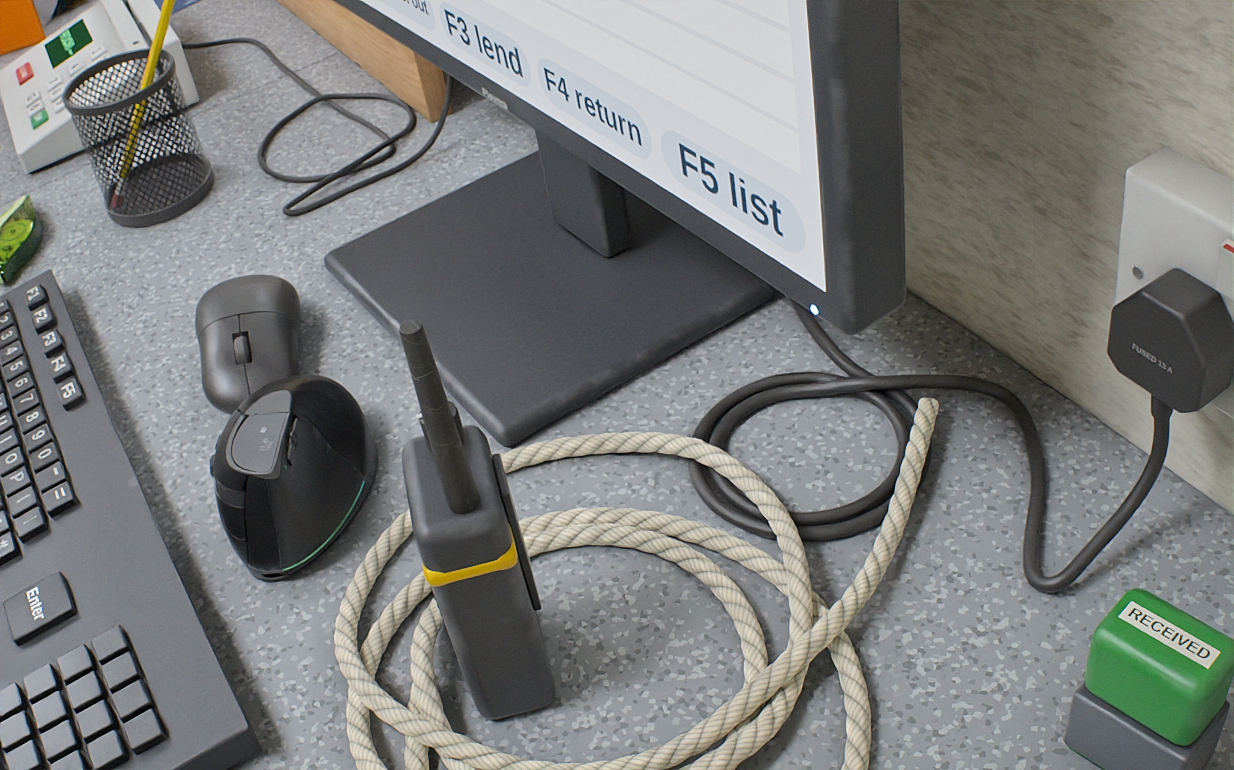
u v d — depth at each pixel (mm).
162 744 538
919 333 699
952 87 620
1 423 718
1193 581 548
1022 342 663
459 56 715
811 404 670
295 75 1035
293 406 630
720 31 493
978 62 595
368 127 953
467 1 672
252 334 726
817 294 526
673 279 742
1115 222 564
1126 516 549
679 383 697
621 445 655
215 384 712
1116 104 530
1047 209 600
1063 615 547
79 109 844
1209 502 580
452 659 579
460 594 495
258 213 890
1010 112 592
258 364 716
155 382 764
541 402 680
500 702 539
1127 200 511
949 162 649
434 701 544
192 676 563
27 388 738
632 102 578
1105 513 586
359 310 787
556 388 686
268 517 604
